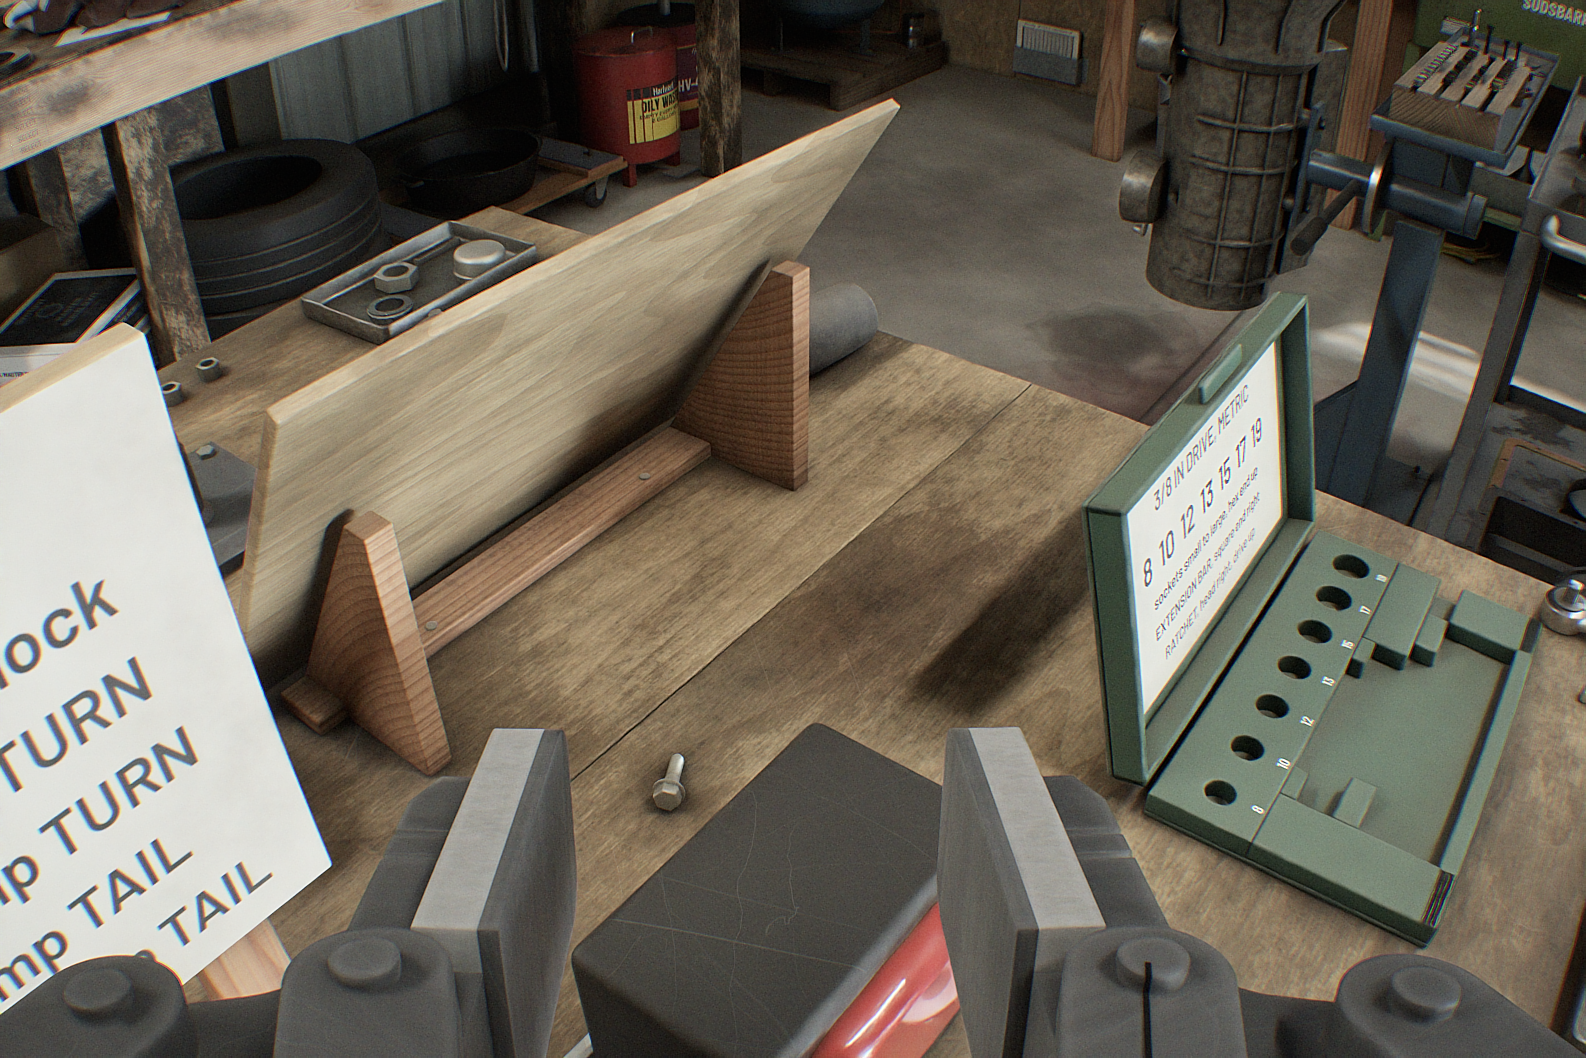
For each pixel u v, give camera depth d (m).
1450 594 0.798
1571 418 2.257
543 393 0.698
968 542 0.851
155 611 0.304
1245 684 0.712
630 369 0.789
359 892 0.626
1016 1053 0.092
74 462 0.269
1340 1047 0.075
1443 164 1.859
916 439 0.951
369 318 1.123
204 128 2.994
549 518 0.859
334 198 2.608
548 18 3.667
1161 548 0.661
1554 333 2.904
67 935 0.311
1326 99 2.016
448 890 0.093
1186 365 2.733
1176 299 2.218
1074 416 0.975
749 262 0.791
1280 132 1.984
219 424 0.991
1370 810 0.650
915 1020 0.437
